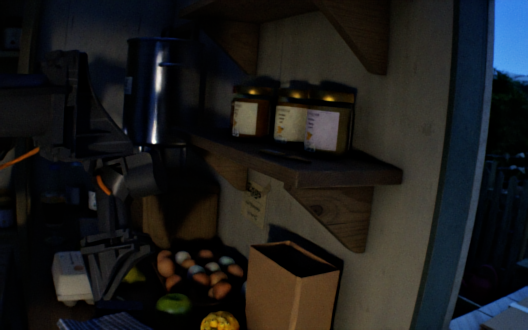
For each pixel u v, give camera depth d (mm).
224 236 1229
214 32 979
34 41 1455
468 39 530
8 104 309
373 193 682
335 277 691
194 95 1228
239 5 820
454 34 525
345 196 651
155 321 800
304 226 862
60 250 1084
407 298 606
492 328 602
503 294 2857
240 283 993
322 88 807
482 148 582
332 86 779
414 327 587
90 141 394
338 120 658
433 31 560
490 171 3091
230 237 1191
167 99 1164
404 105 619
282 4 781
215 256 1193
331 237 782
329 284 686
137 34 1691
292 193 607
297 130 751
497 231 3103
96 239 625
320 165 595
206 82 1365
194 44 1183
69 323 609
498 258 2931
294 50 894
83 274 801
